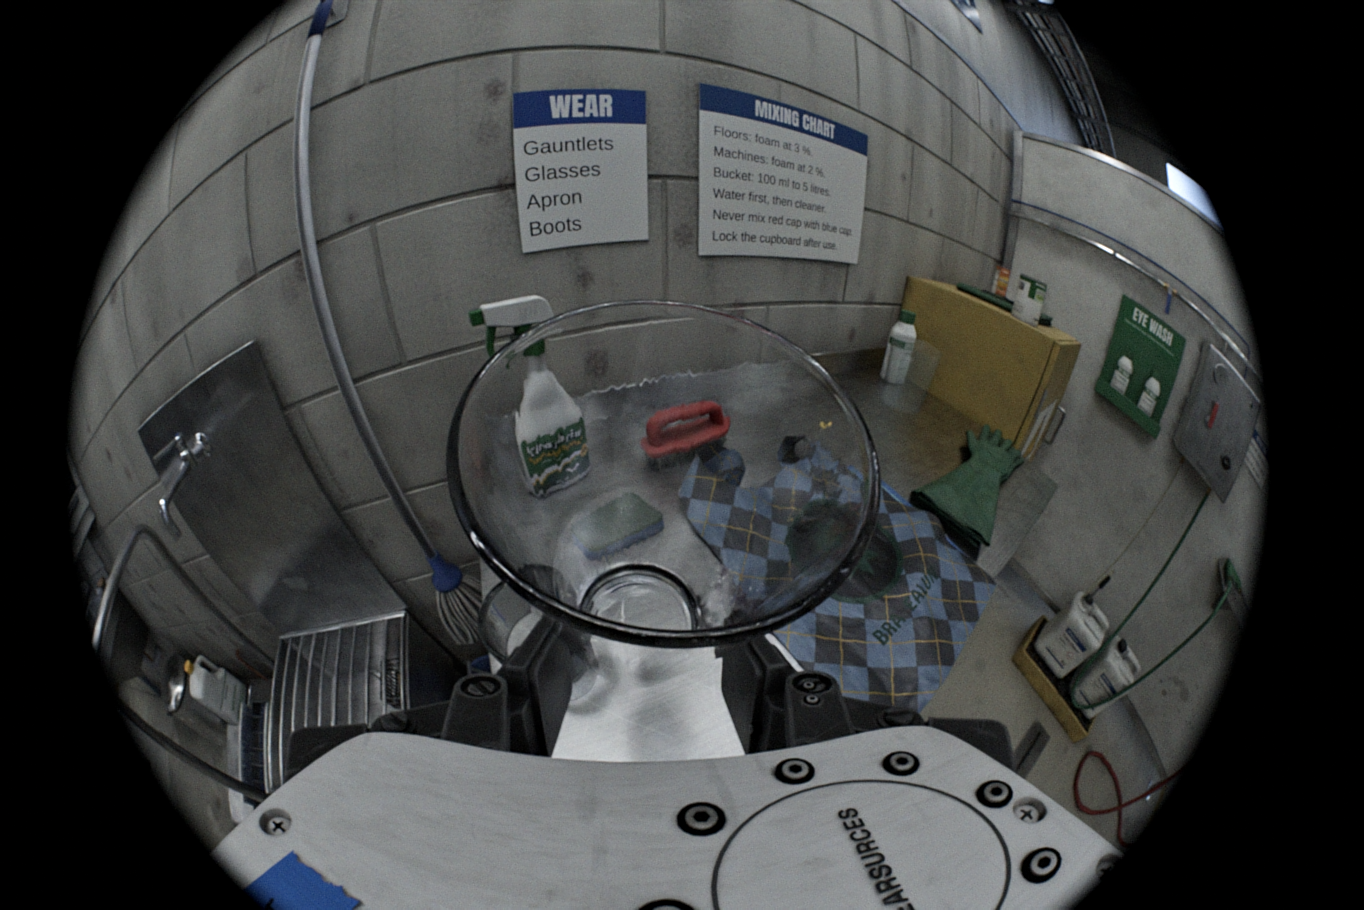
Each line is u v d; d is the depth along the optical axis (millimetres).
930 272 803
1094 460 732
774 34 323
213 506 346
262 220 215
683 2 255
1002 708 778
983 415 685
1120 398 539
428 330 461
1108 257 445
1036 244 724
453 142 316
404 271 395
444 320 465
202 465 303
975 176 642
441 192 354
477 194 382
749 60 358
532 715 70
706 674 305
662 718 271
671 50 322
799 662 307
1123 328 488
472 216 396
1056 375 528
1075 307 669
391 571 663
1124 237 334
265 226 225
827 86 414
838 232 630
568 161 399
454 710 53
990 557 380
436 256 406
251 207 188
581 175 419
